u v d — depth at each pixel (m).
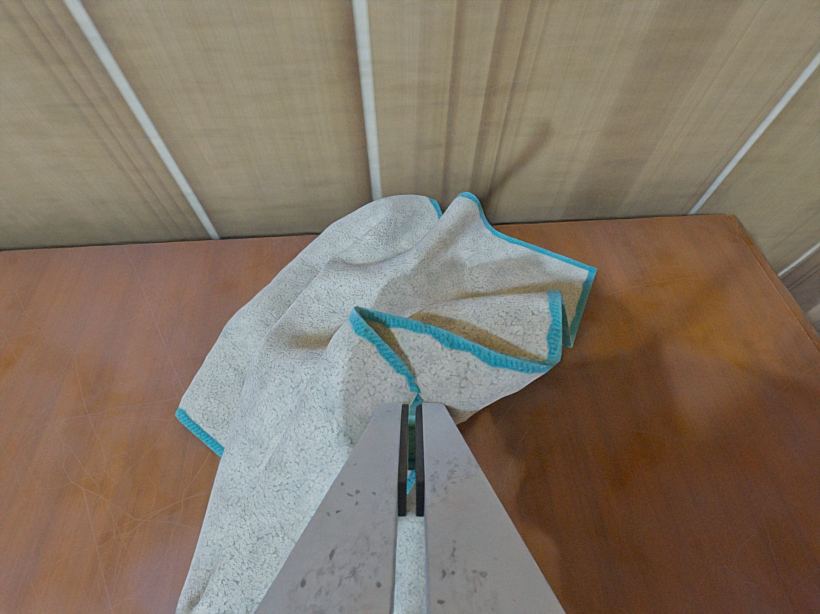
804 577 0.146
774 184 0.249
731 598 0.142
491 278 0.212
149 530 0.149
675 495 0.160
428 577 0.069
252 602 0.113
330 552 0.071
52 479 0.158
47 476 0.158
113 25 0.148
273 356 0.152
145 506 0.154
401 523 0.147
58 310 0.198
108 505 0.153
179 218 0.229
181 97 0.172
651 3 0.158
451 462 0.094
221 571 0.112
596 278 0.216
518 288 0.209
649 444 0.170
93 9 0.143
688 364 0.190
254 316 0.178
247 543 0.116
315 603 0.062
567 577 0.145
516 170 0.222
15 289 0.204
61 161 0.192
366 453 0.097
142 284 0.207
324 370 0.121
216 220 0.233
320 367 0.122
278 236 0.249
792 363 0.192
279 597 0.063
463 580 0.066
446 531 0.075
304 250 0.210
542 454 0.167
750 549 0.150
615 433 0.172
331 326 0.177
